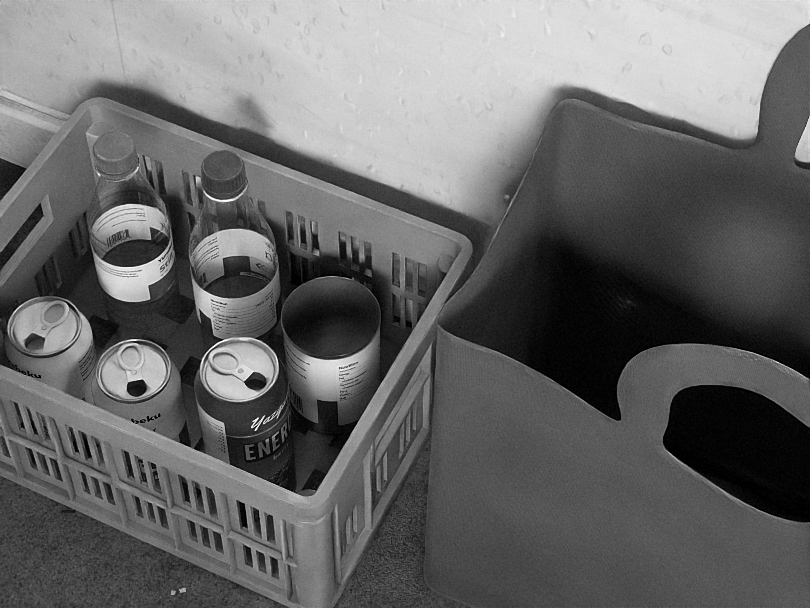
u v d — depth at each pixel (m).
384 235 1.336
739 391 1.314
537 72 1.193
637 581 1.125
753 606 1.075
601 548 1.124
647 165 1.172
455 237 1.304
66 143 1.365
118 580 1.323
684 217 1.194
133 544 1.341
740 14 1.072
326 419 1.368
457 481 1.168
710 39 1.098
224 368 1.224
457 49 1.212
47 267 1.413
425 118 1.283
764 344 1.264
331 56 1.279
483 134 1.267
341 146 1.354
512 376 1.048
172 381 1.287
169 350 1.434
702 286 1.235
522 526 1.162
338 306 1.369
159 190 1.433
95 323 1.465
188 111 1.412
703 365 0.898
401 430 1.327
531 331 1.358
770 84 1.093
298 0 1.249
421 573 1.328
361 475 1.259
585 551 1.138
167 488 1.240
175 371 1.295
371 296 1.334
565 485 1.099
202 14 1.311
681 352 0.899
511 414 1.084
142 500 1.291
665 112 1.165
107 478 1.279
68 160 1.378
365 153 1.347
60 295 1.452
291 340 1.370
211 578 1.325
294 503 1.168
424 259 1.335
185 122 1.425
